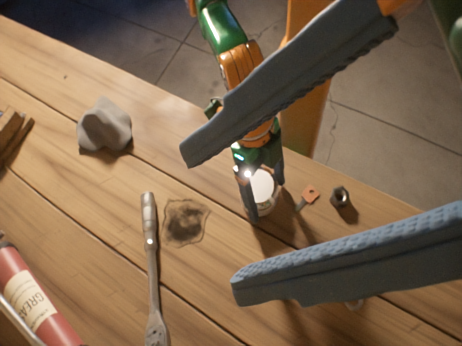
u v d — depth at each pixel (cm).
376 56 180.4
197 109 68.9
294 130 98.1
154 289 51.4
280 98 10.5
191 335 49.8
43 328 47.1
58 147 68.8
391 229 10.3
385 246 9.5
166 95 71.5
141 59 201.2
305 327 48.5
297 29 70.4
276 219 56.2
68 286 55.4
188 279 53.6
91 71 77.5
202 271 53.8
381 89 170.4
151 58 200.6
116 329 51.5
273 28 199.4
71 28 223.6
